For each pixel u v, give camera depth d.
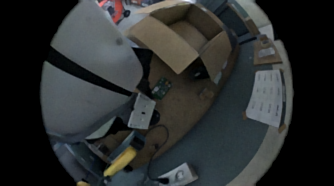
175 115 0.359
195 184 0.106
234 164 0.082
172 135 0.367
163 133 0.358
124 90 0.059
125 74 0.053
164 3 0.169
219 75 0.388
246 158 0.063
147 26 0.175
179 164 0.236
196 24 0.305
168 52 0.203
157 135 0.354
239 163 0.070
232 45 0.358
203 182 0.098
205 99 0.381
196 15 0.242
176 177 0.148
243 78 0.274
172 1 0.174
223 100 0.336
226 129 0.213
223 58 0.247
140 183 0.203
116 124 0.089
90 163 0.333
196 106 0.375
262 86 0.132
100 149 0.242
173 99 0.351
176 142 0.376
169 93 0.345
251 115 0.143
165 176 0.171
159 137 0.356
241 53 0.386
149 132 0.345
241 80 0.283
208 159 0.173
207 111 0.388
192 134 0.347
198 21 0.275
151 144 0.353
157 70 0.328
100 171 0.364
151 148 0.355
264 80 0.124
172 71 0.339
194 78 0.313
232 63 0.409
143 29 0.179
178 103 0.356
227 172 0.077
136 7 0.893
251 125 0.123
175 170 0.179
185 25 0.323
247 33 0.367
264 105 0.099
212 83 0.382
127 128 0.104
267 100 0.089
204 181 0.100
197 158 0.210
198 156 0.215
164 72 0.334
